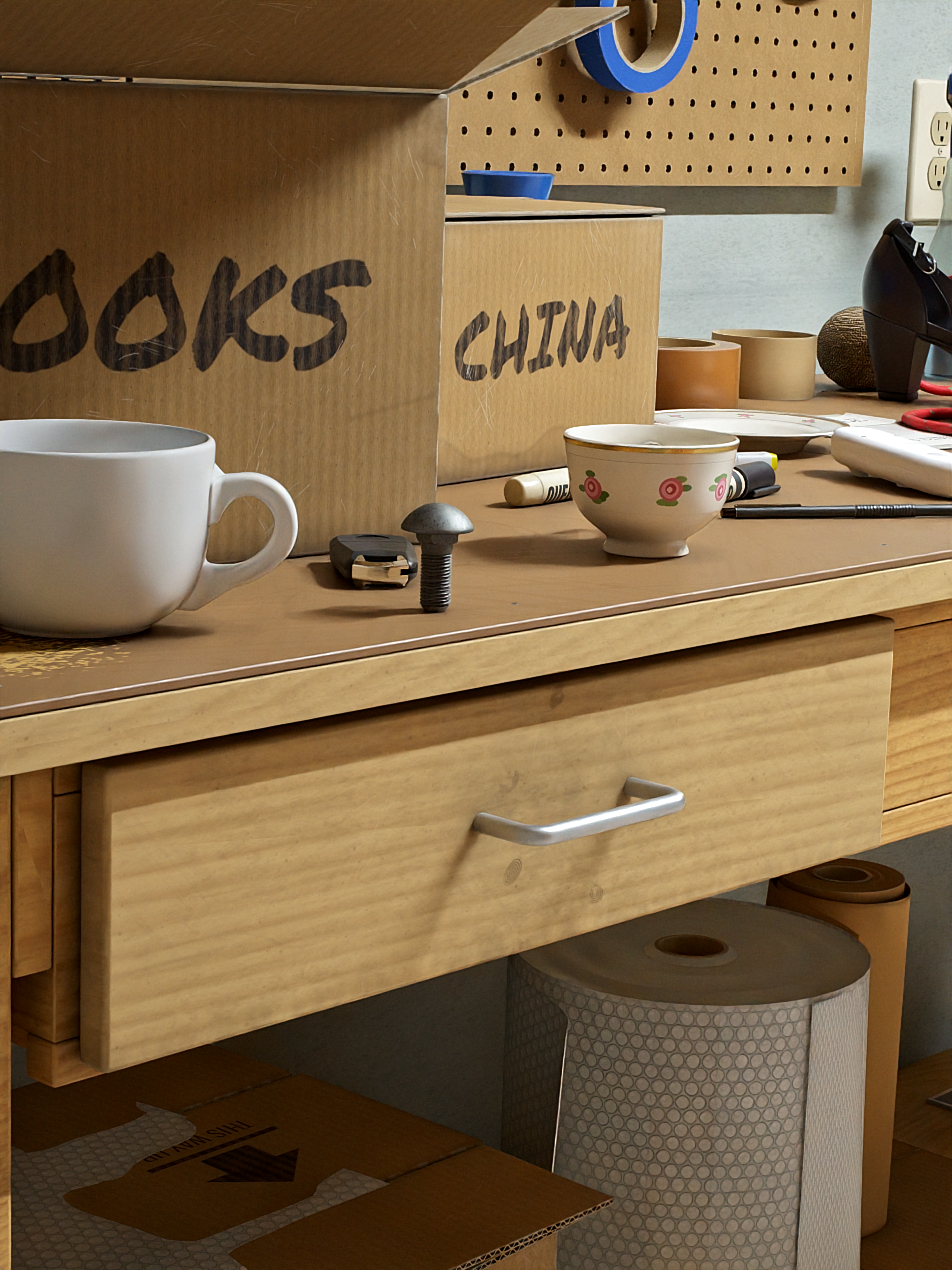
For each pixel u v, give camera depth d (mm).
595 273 1639
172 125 1199
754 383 2073
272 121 1235
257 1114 1589
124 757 1032
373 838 1123
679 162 2093
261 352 1254
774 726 1314
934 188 2374
